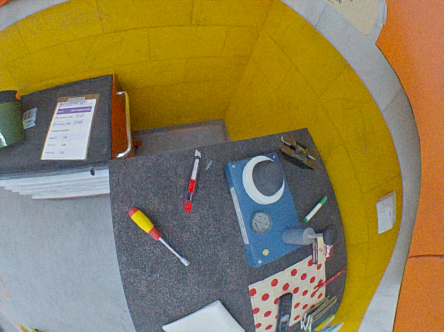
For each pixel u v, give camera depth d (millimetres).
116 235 406
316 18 444
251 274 362
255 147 552
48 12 500
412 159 132
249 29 786
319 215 437
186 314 305
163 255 389
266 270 365
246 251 390
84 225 1157
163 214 442
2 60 576
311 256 371
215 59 948
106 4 563
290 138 539
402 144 196
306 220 418
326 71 484
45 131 667
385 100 261
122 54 805
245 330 262
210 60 950
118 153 706
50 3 470
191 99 1245
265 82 880
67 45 672
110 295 904
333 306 176
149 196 464
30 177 618
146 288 341
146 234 414
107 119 698
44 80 797
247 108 1127
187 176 497
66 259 1001
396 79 190
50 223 1125
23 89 792
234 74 1084
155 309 311
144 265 373
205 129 1625
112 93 793
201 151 537
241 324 278
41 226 1099
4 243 924
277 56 736
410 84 60
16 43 546
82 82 806
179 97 1200
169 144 1535
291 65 660
